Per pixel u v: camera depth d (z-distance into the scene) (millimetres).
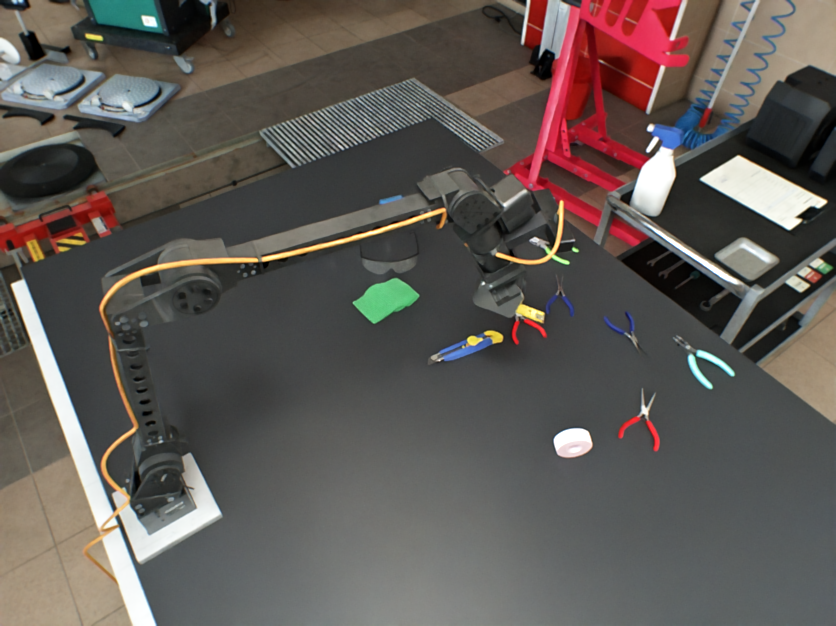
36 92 3681
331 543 1084
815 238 1687
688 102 3817
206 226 1652
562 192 2967
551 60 3929
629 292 1511
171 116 3615
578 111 3617
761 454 1216
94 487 1151
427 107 3728
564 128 3084
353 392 1300
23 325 3347
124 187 3201
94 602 1813
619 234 2801
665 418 1269
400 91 3853
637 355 1379
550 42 3896
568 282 1531
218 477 1165
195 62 4068
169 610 1007
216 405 1273
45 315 1431
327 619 1001
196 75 3950
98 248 1588
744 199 1793
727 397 1306
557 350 1385
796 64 3231
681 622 1006
